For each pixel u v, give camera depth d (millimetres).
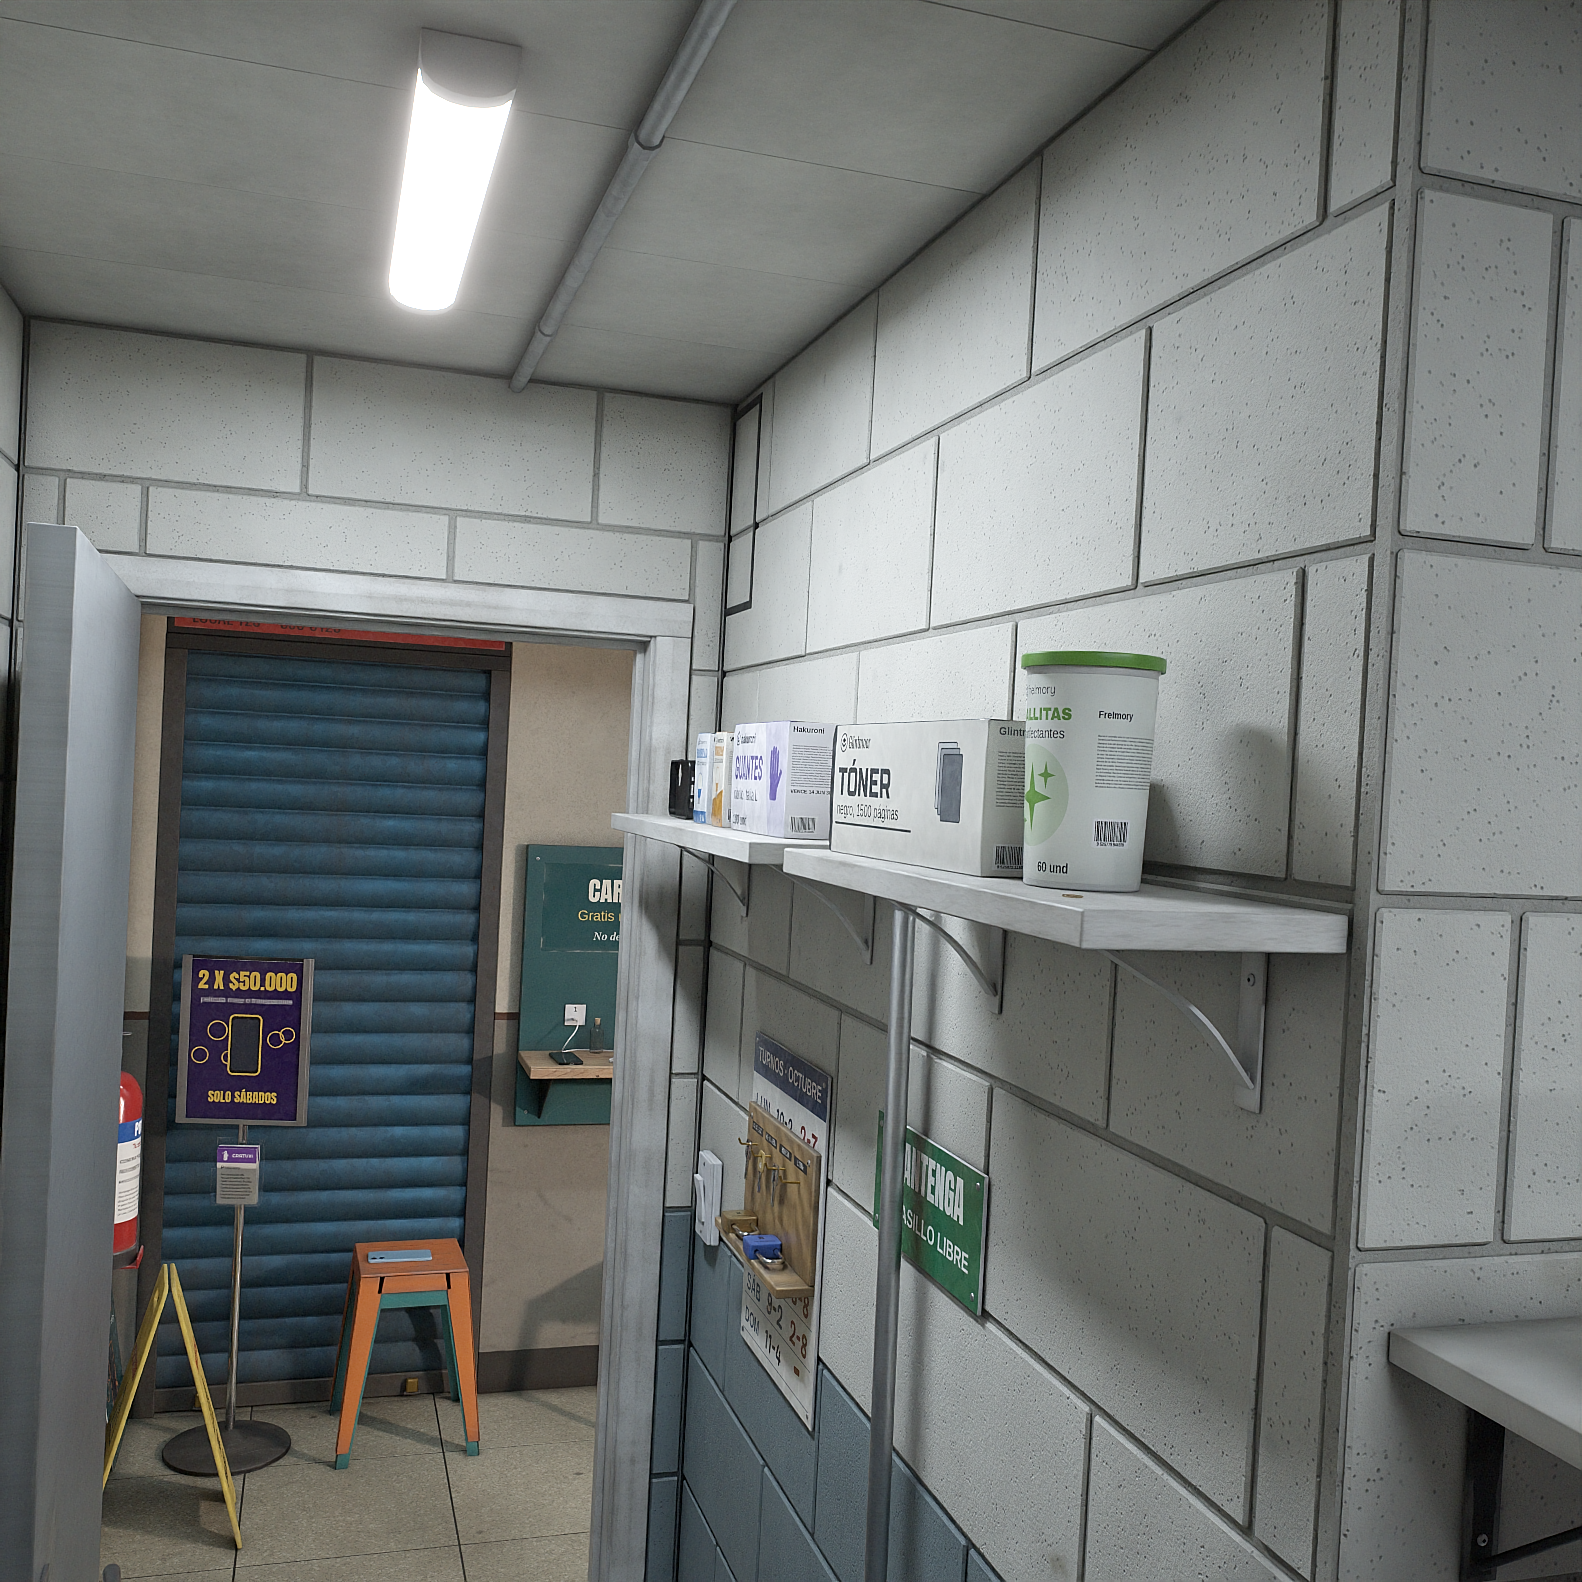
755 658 2081
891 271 1630
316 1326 4325
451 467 2127
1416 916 850
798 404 1941
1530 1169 879
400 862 4352
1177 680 1048
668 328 1882
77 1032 1500
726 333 1891
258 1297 4275
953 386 1454
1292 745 925
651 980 2231
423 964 4381
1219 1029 982
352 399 2085
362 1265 4063
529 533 2163
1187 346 1054
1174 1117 1028
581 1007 4457
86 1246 1680
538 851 4411
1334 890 883
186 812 4179
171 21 1151
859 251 1574
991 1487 1271
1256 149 984
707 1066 2235
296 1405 4311
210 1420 3527
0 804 1951
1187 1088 1014
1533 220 858
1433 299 840
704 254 1607
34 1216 1337
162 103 1300
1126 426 1132
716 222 1512
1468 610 854
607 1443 2278
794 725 1531
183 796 4173
